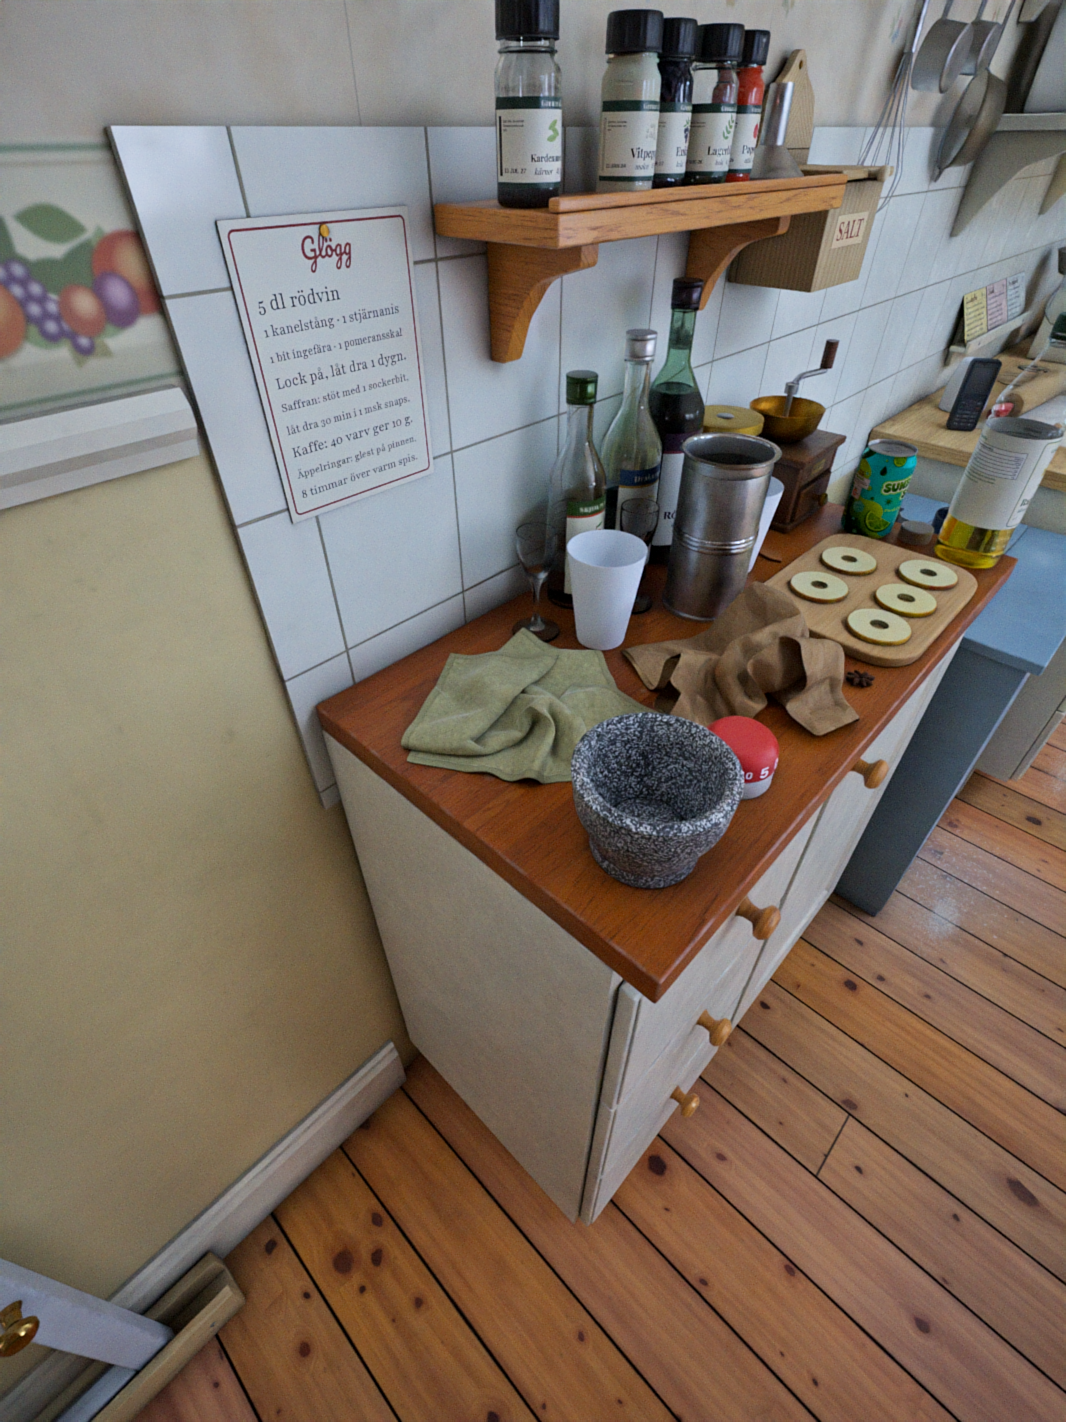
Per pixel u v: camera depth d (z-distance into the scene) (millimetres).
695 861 501
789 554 880
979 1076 1198
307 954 843
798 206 636
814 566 827
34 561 435
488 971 673
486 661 686
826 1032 1258
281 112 421
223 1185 948
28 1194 685
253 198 425
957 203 1221
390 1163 1101
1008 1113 1153
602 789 514
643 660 690
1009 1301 968
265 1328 949
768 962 1143
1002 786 1728
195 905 671
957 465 1351
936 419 1472
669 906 481
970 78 1057
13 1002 572
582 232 463
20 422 388
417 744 595
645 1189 1072
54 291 382
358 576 621
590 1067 602
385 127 462
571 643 729
